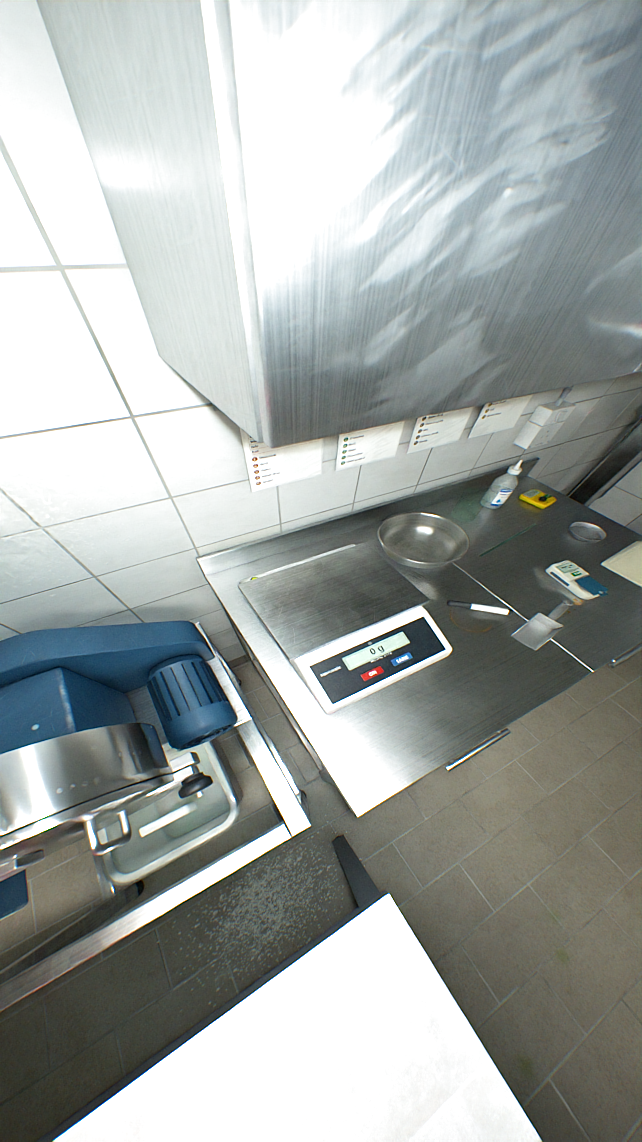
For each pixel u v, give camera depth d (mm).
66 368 399
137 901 1031
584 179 214
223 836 1140
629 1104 823
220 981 932
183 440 537
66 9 203
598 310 313
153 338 408
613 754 1344
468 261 224
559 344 328
